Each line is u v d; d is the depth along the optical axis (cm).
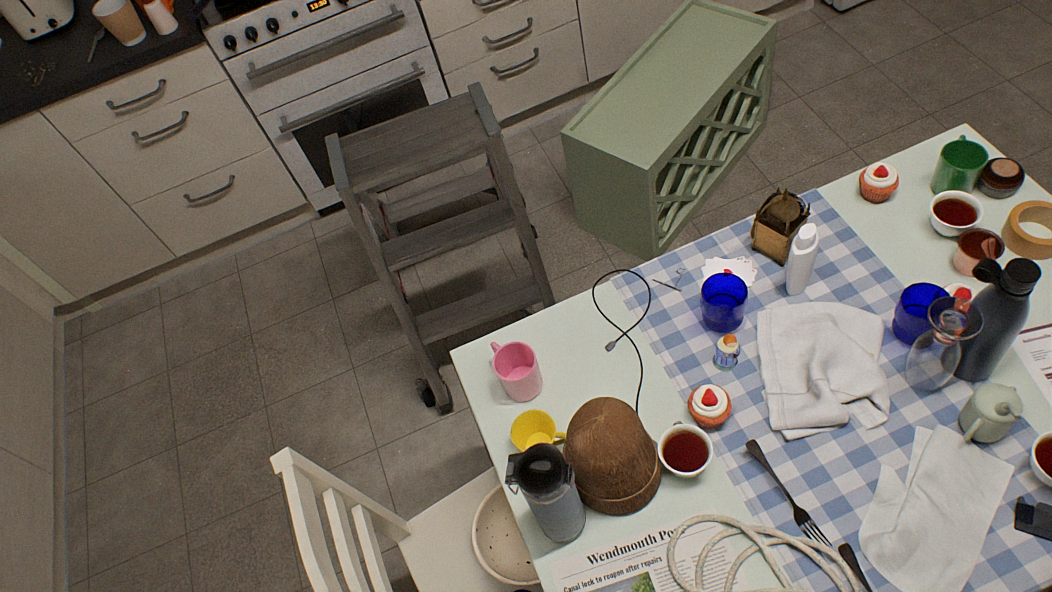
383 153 189.8
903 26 285.8
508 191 193.2
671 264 155.0
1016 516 116.0
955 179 145.6
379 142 192.4
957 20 282.2
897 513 119.7
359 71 238.4
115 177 235.9
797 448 129.0
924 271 143.3
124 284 277.0
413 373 240.4
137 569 220.6
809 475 126.1
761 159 262.6
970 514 118.0
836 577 115.7
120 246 255.9
